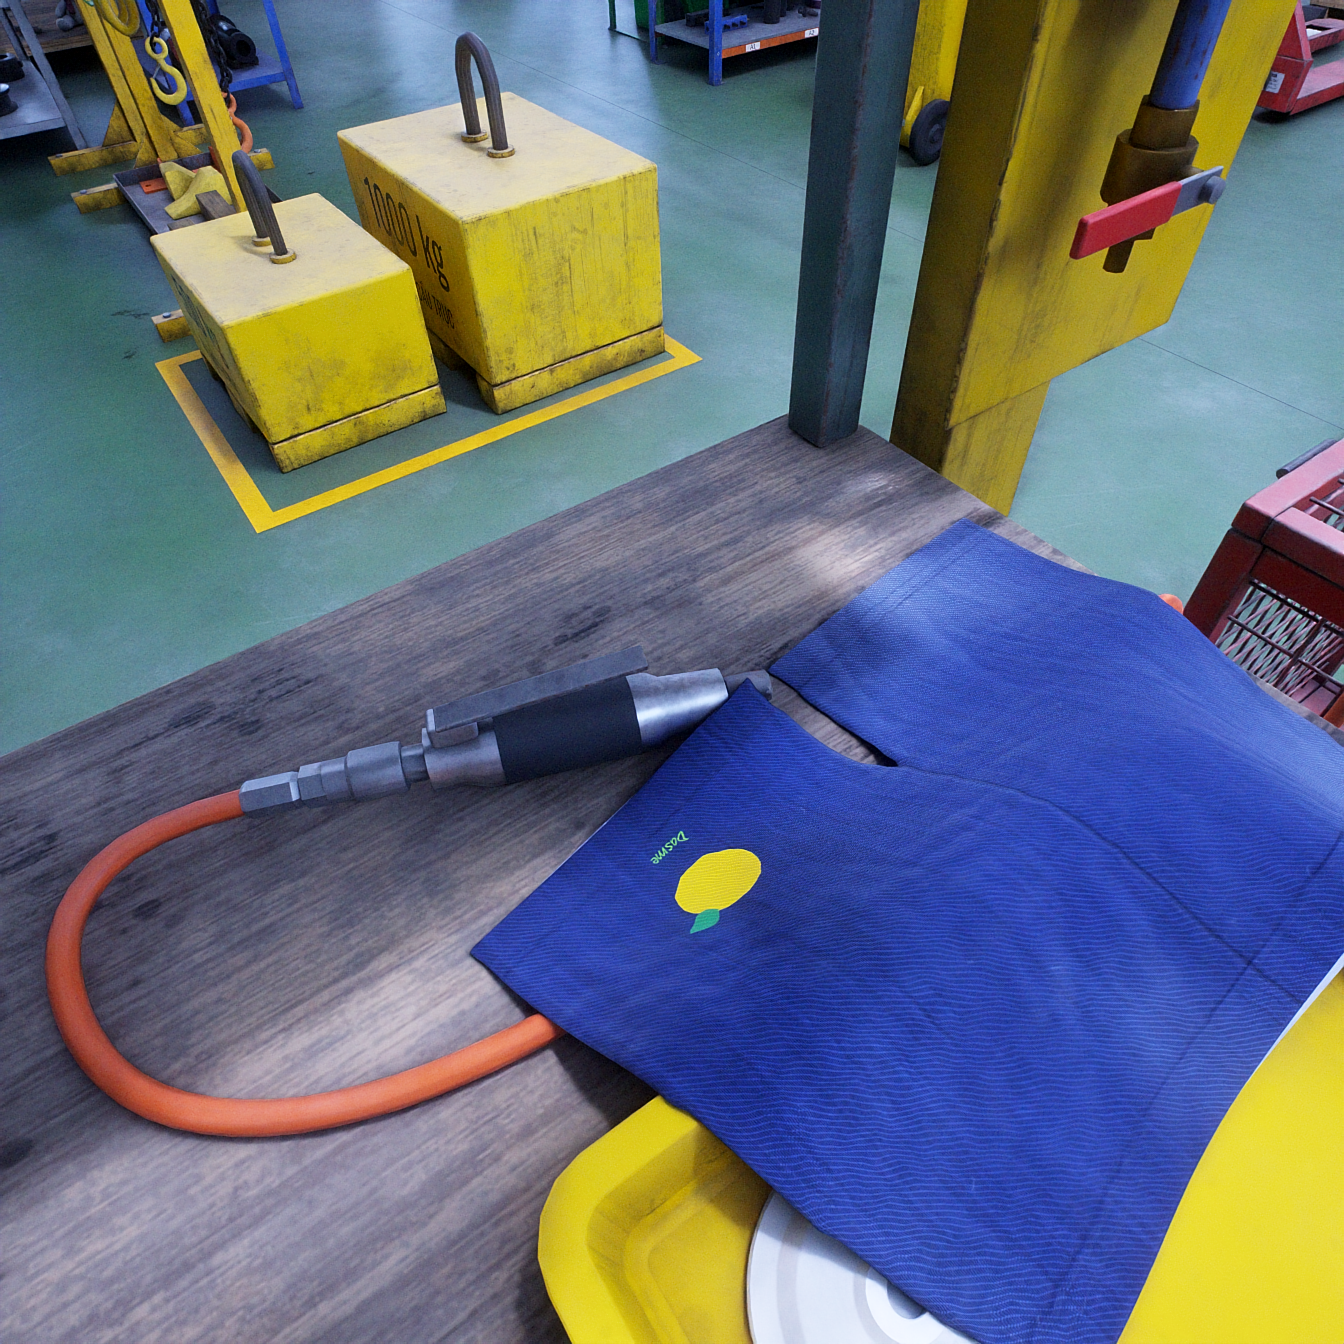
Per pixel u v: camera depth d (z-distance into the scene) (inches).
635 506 21.78
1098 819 13.48
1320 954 12.53
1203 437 79.20
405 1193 11.94
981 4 16.94
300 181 128.96
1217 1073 12.23
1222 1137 11.96
